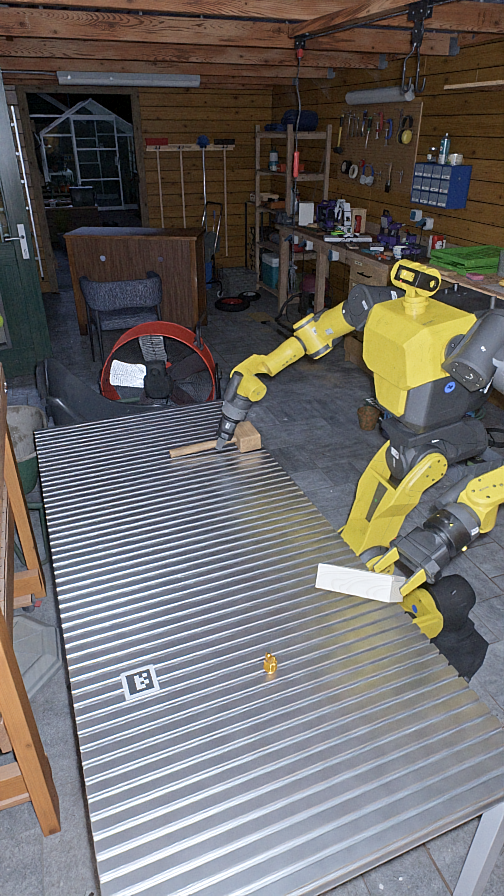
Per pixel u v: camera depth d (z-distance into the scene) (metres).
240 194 7.034
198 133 6.555
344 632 1.246
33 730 1.418
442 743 1.014
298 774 0.971
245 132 6.729
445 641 1.970
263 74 5.107
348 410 3.981
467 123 3.823
